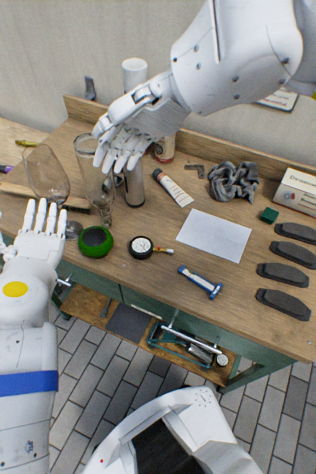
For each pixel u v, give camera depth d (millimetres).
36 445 272
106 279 693
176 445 557
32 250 428
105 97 875
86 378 1349
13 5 765
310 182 711
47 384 284
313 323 598
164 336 1153
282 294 612
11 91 1023
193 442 727
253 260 675
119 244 691
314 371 1386
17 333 305
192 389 977
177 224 726
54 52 826
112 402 1299
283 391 1340
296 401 1316
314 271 663
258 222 734
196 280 634
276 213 722
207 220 733
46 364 290
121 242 694
